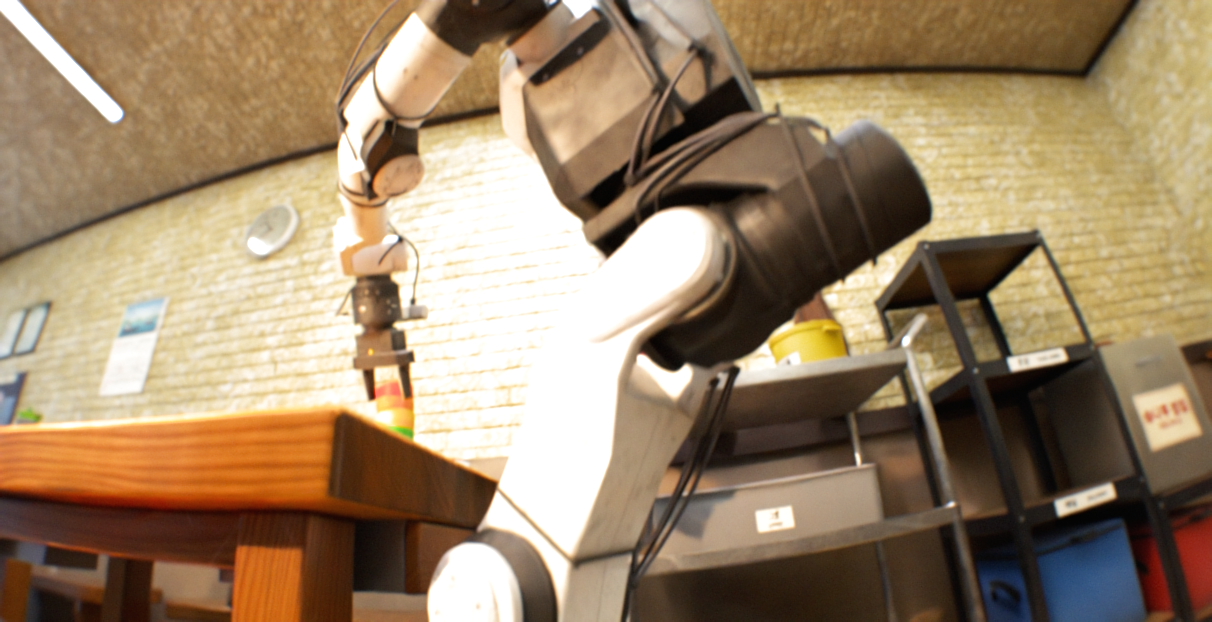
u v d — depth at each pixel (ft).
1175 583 2.561
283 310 6.253
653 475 1.528
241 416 1.294
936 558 4.117
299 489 1.180
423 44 1.665
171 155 7.093
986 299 5.079
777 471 4.708
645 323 1.291
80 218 7.868
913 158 6.277
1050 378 4.117
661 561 2.878
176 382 5.955
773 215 1.272
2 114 5.255
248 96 6.449
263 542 1.312
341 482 1.222
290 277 6.502
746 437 4.831
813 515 3.052
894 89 6.908
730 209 1.364
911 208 1.158
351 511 1.414
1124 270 5.138
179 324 6.442
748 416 4.105
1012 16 6.009
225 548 1.402
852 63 7.040
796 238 1.245
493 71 6.851
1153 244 5.234
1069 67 6.773
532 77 1.777
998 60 6.809
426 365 5.640
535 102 1.741
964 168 6.105
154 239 7.402
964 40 6.512
